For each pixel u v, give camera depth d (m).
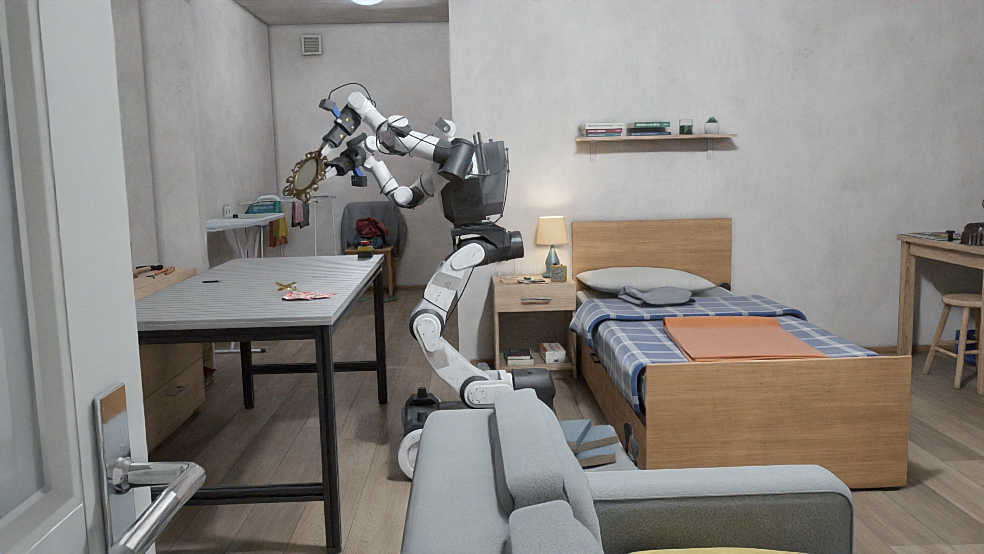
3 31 0.470
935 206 5.066
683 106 4.937
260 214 6.193
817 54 4.923
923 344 5.177
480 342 5.083
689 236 5.002
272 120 7.977
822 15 4.894
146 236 4.766
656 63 4.899
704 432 3.012
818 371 2.996
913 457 3.393
